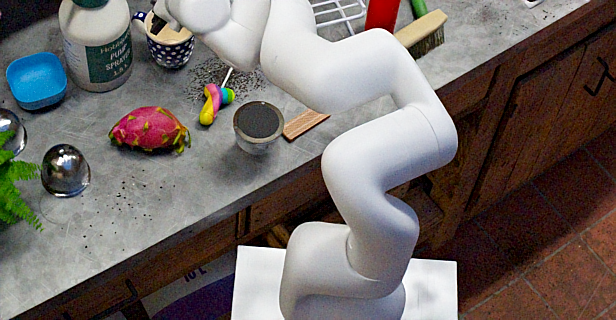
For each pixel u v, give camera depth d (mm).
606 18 2241
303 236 1353
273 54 1376
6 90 1877
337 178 1218
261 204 1867
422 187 2588
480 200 2540
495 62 1973
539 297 2589
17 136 1767
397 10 1922
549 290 2601
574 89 2376
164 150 1805
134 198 1742
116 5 1771
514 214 2747
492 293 2597
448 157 1264
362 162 1220
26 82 1881
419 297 1742
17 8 2001
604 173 2829
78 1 1731
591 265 2646
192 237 1802
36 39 1954
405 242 1259
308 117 1844
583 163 2852
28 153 1793
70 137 1817
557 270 2638
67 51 1823
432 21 1925
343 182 1214
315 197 1987
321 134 1833
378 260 1282
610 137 2910
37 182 1756
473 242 2692
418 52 1954
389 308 1410
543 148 2547
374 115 1861
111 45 1789
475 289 2604
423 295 1745
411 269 1777
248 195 1758
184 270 1885
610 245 2684
